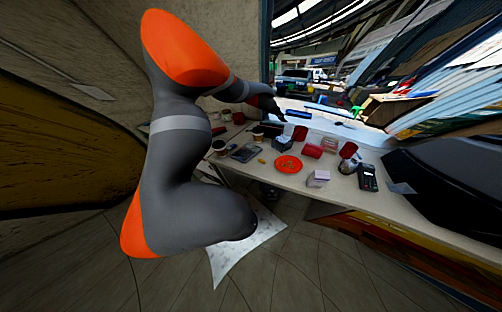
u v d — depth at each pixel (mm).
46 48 736
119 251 884
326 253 798
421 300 726
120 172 1133
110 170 1066
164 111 172
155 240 132
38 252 974
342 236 875
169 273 768
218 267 347
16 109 764
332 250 810
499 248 304
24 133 793
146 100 1027
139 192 154
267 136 718
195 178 1506
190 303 693
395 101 2011
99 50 814
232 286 707
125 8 633
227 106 909
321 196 425
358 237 667
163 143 163
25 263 944
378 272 760
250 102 550
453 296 691
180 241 134
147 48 172
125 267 822
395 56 3770
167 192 168
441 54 2318
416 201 364
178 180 203
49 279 862
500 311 530
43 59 734
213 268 347
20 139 795
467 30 2428
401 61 3338
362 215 406
